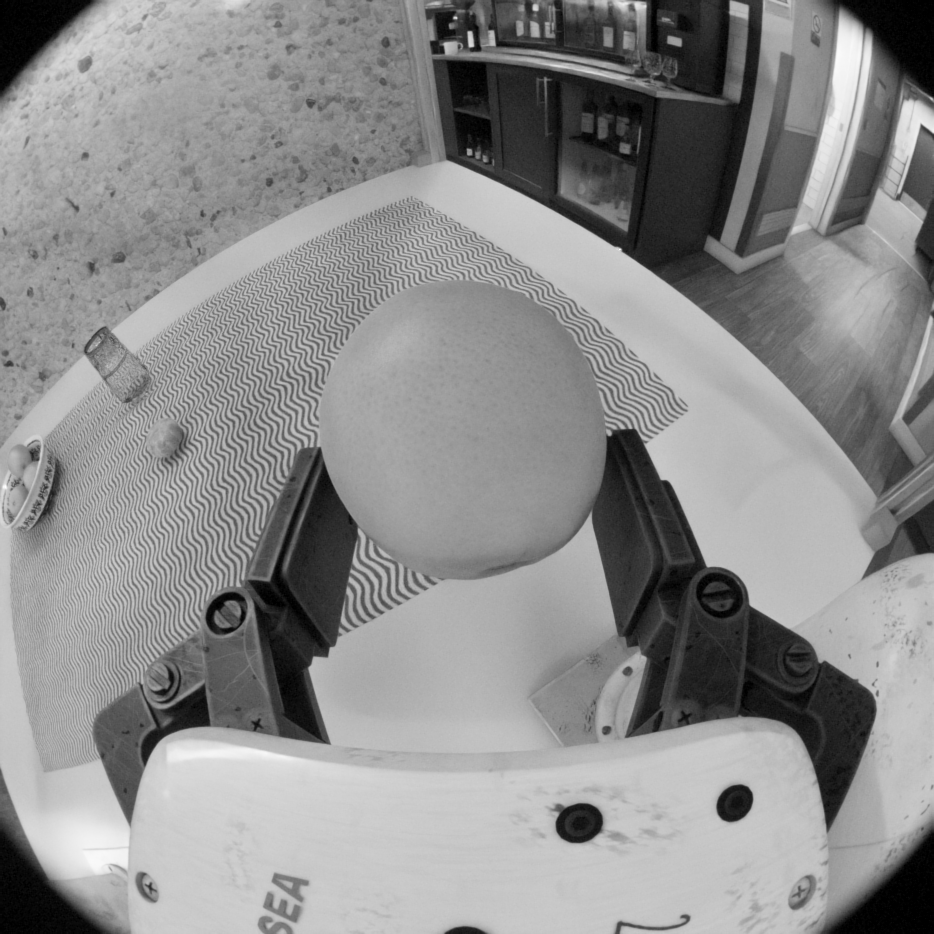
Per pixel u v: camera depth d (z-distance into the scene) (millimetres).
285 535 75
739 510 396
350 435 72
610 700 302
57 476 520
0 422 581
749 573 361
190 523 448
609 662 327
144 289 718
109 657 361
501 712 331
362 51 562
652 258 1673
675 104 973
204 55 381
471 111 1905
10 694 304
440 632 372
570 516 76
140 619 388
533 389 68
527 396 68
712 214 1602
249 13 348
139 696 55
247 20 362
